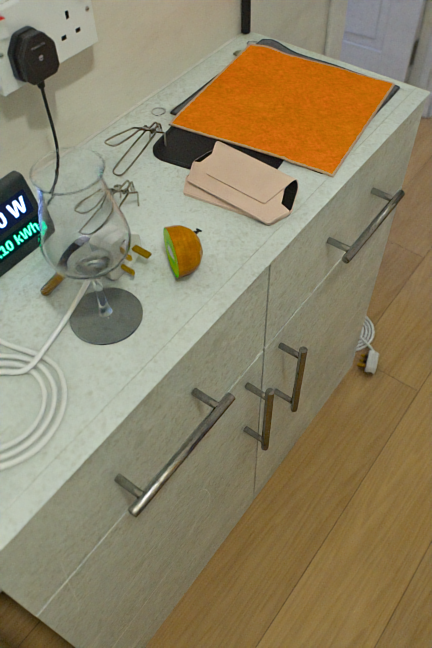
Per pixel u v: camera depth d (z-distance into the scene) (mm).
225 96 863
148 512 744
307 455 1408
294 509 1329
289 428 1203
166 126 832
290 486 1362
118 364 589
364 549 1271
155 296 642
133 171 773
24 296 646
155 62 861
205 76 911
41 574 574
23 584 552
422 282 1730
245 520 1316
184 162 779
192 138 810
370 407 1483
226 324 658
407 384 1521
